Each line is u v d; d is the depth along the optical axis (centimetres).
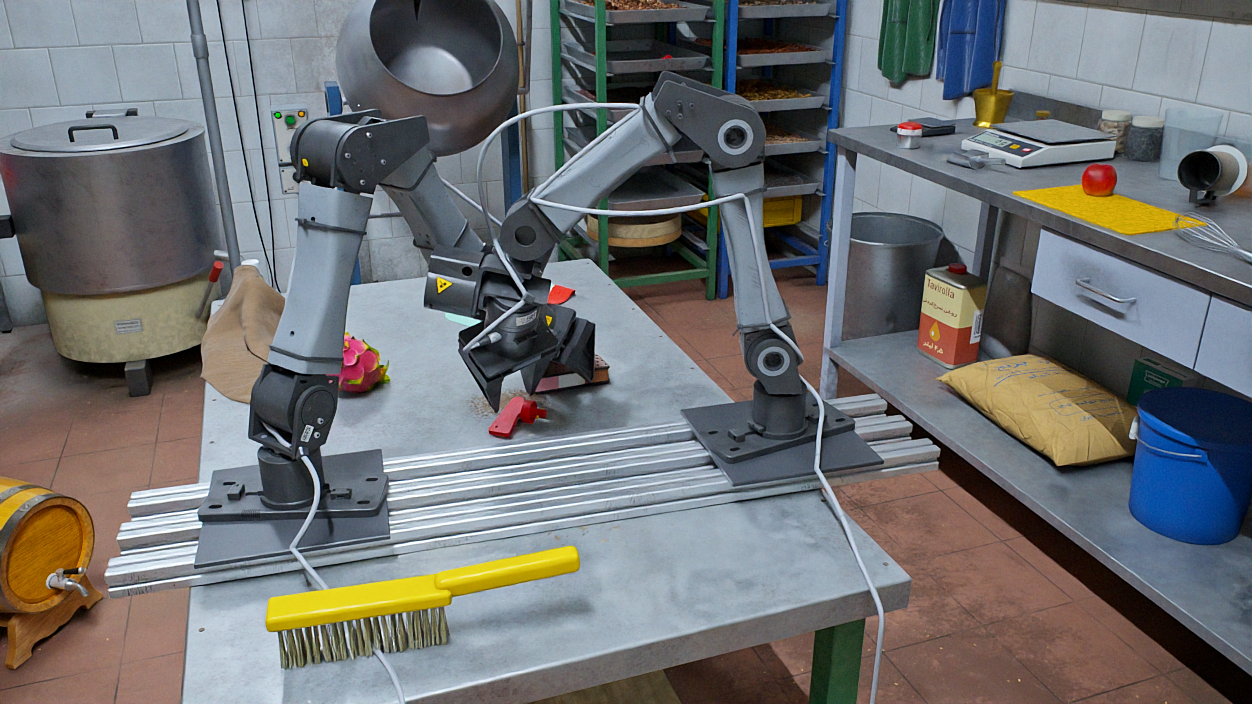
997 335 294.0
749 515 113.5
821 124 408.7
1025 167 241.9
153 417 308.8
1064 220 203.1
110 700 197.8
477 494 113.8
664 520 112.6
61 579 208.9
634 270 434.7
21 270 369.7
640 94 404.5
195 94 367.7
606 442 123.4
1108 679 202.8
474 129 316.4
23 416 309.5
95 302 313.9
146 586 100.1
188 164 316.7
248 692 87.8
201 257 327.2
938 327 292.6
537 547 107.8
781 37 430.3
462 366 150.8
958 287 282.5
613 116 361.2
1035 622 219.1
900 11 342.7
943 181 238.4
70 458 285.6
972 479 274.3
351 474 112.8
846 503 263.3
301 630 90.7
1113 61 264.2
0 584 196.7
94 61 352.9
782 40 412.8
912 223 347.3
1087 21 270.7
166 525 107.0
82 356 322.2
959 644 212.5
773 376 116.3
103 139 306.2
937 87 334.9
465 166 411.3
